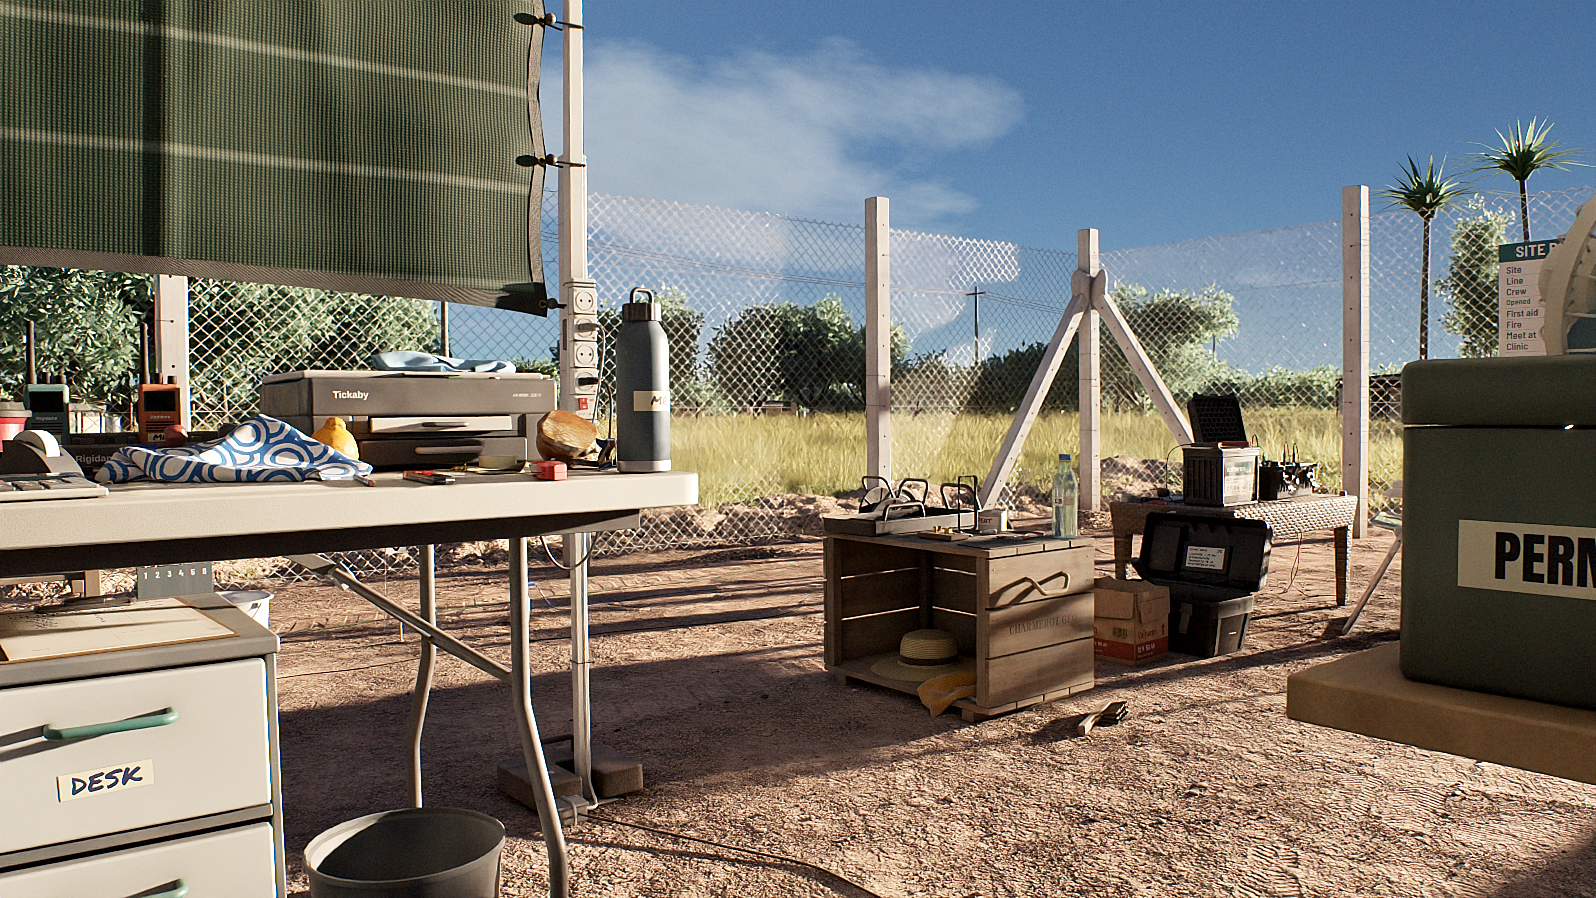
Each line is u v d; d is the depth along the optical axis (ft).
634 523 4.809
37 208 5.521
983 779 7.937
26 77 5.466
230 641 3.738
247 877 3.757
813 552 20.896
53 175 5.547
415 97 6.713
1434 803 7.201
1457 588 1.260
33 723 3.352
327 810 7.336
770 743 8.872
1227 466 13.144
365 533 4.114
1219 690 10.315
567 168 7.410
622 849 6.694
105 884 3.479
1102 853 6.553
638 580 17.595
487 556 20.153
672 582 17.371
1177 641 11.950
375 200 6.597
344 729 9.263
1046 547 9.648
